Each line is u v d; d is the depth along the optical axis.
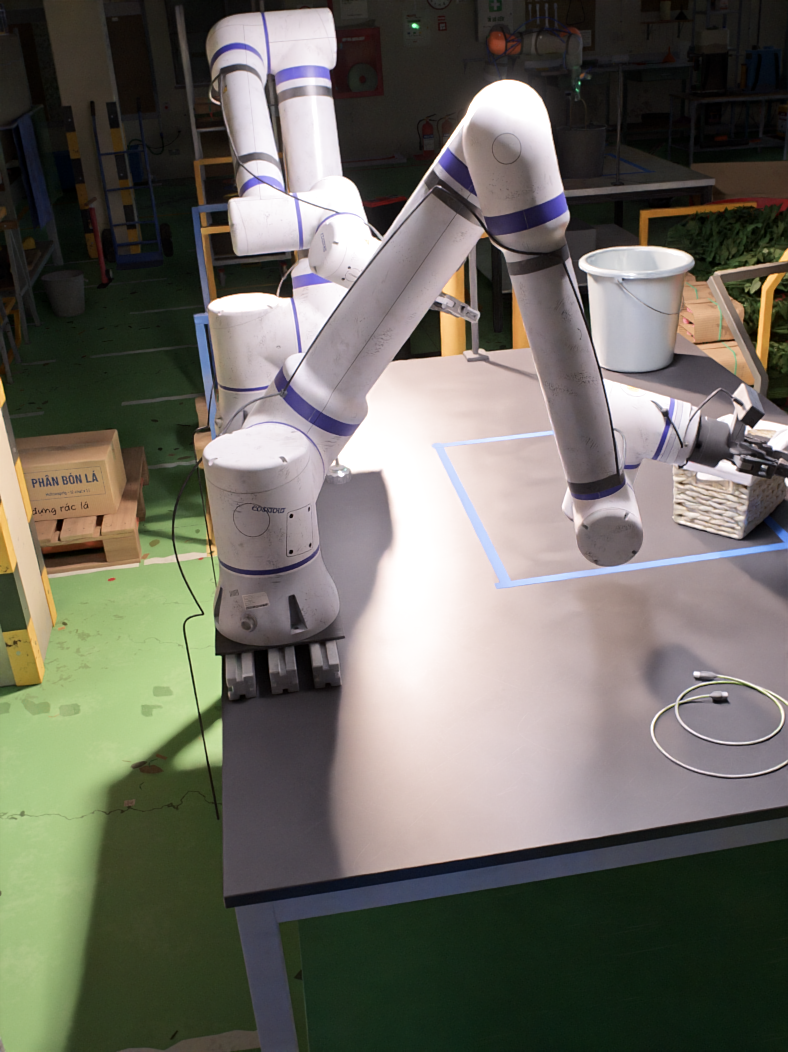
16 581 3.139
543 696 1.565
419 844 1.312
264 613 1.628
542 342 1.506
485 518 2.087
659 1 12.288
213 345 2.344
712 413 2.502
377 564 1.948
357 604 1.827
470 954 1.990
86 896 2.498
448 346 3.551
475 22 12.045
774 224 4.395
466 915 2.075
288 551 1.604
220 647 1.646
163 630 3.530
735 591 1.792
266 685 1.631
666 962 1.945
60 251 8.527
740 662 1.610
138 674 3.309
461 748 1.471
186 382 5.764
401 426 2.541
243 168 2.008
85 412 5.442
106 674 3.319
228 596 1.650
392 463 2.350
